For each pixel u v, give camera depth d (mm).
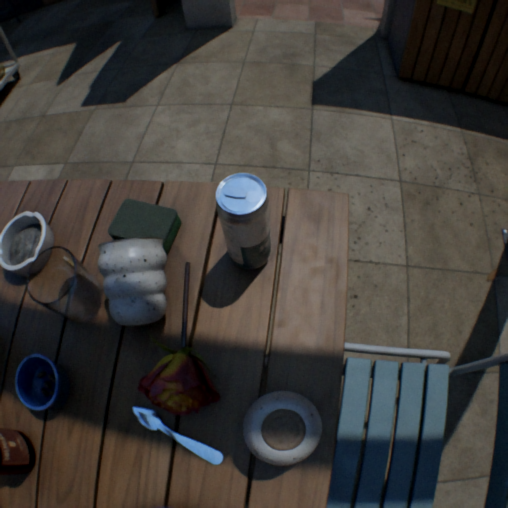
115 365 458
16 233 543
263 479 384
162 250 445
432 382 696
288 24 2079
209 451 399
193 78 1837
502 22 1212
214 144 1598
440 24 1365
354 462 637
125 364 453
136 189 576
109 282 412
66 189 589
